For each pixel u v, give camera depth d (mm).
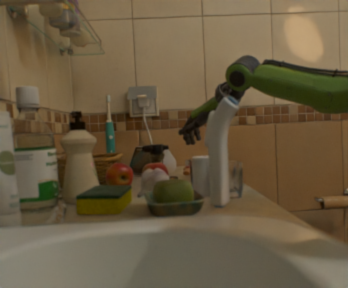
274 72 744
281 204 1334
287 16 1302
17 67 796
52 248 365
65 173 672
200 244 377
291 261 280
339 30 1314
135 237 385
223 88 814
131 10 1277
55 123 1053
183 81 1296
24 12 767
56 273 365
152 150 957
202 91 1301
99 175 843
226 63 1300
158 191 548
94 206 563
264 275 318
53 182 621
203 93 1302
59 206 559
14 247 345
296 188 1334
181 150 1308
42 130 937
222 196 566
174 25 1285
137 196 695
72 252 375
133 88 1274
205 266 373
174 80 1295
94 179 677
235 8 1292
